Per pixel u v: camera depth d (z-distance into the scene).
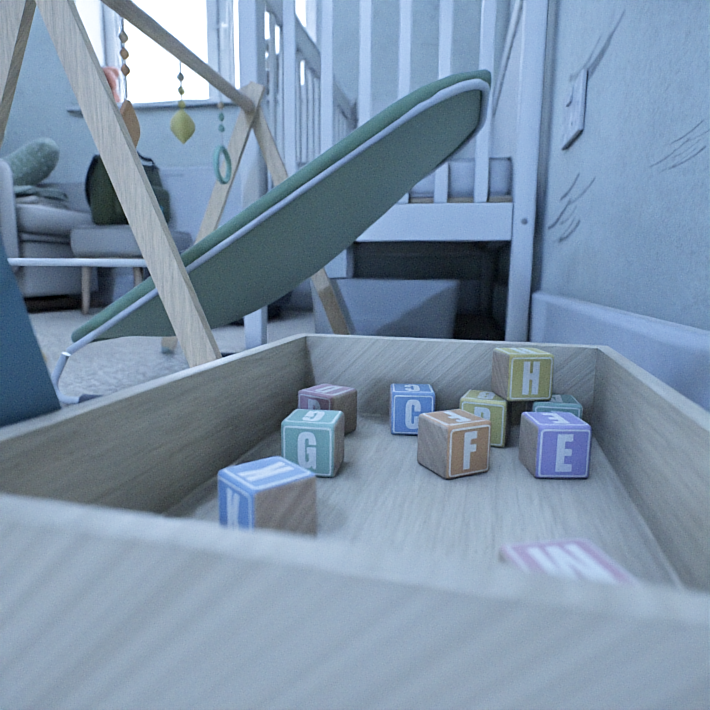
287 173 1.239
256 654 0.119
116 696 0.131
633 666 0.098
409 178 0.781
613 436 0.366
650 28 0.540
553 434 0.339
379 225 1.212
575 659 0.101
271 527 0.242
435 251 2.363
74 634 0.131
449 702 0.109
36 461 0.206
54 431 0.214
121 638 0.128
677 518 0.238
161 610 0.124
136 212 0.553
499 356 0.410
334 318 1.178
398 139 0.655
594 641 0.099
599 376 0.423
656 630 0.096
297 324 1.918
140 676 0.128
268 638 0.117
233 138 1.142
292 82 1.206
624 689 0.099
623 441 0.339
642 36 0.564
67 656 0.133
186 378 0.305
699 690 0.096
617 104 0.644
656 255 0.501
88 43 0.542
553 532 0.275
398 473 0.353
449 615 0.106
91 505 0.236
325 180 0.659
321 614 0.113
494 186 1.202
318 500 0.311
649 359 0.464
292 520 0.250
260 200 0.656
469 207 1.171
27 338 0.215
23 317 0.213
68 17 0.534
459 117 0.738
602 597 0.100
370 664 0.112
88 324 0.731
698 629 0.094
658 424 0.271
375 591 0.109
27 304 2.321
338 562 0.111
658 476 0.267
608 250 0.658
